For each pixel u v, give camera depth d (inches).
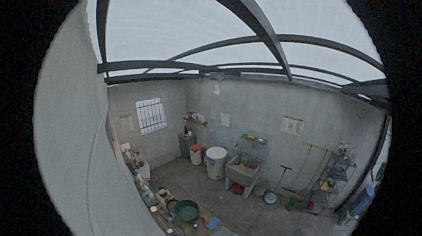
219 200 86.46
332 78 29.93
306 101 56.12
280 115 71.63
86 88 9.90
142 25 12.08
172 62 38.76
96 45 10.96
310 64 26.57
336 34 5.47
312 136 57.30
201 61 50.28
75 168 3.24
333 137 45.08
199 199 87.55
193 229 37.08
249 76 73.79
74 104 5.31
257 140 84.24
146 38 17.89
